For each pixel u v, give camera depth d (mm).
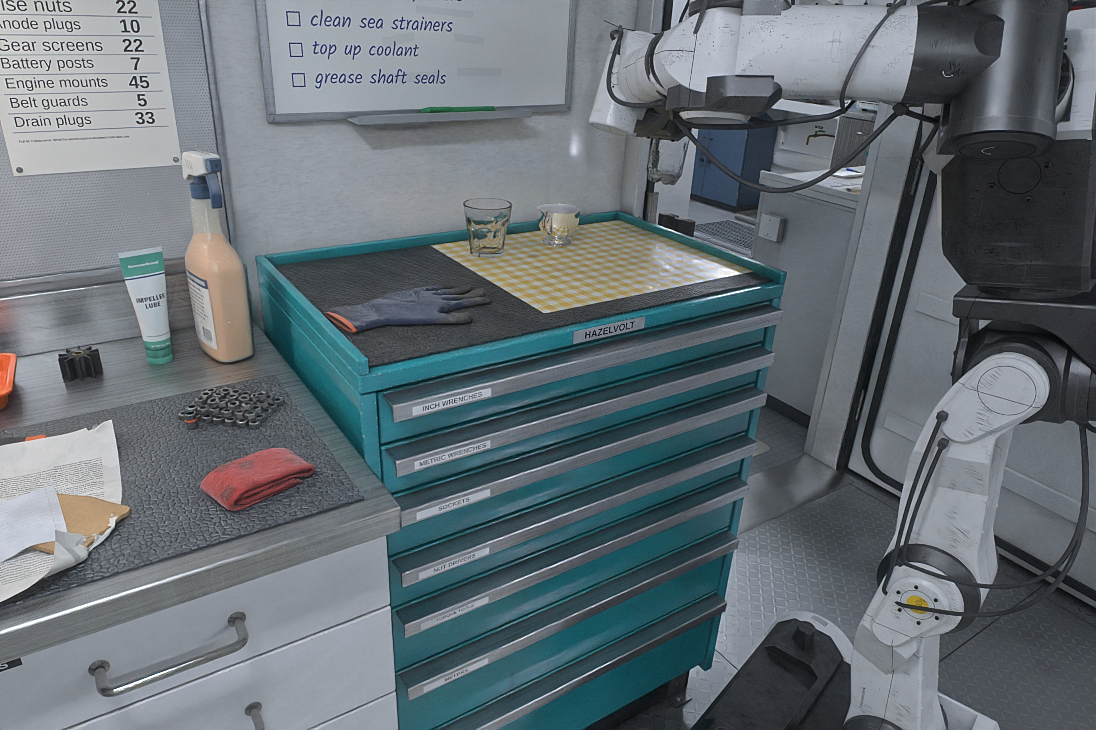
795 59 737
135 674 754
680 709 1667
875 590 2045
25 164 997
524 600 1228
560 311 1102
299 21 1126
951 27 696
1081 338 887
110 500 782
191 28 1044
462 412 1009
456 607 1096
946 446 1000
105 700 747
